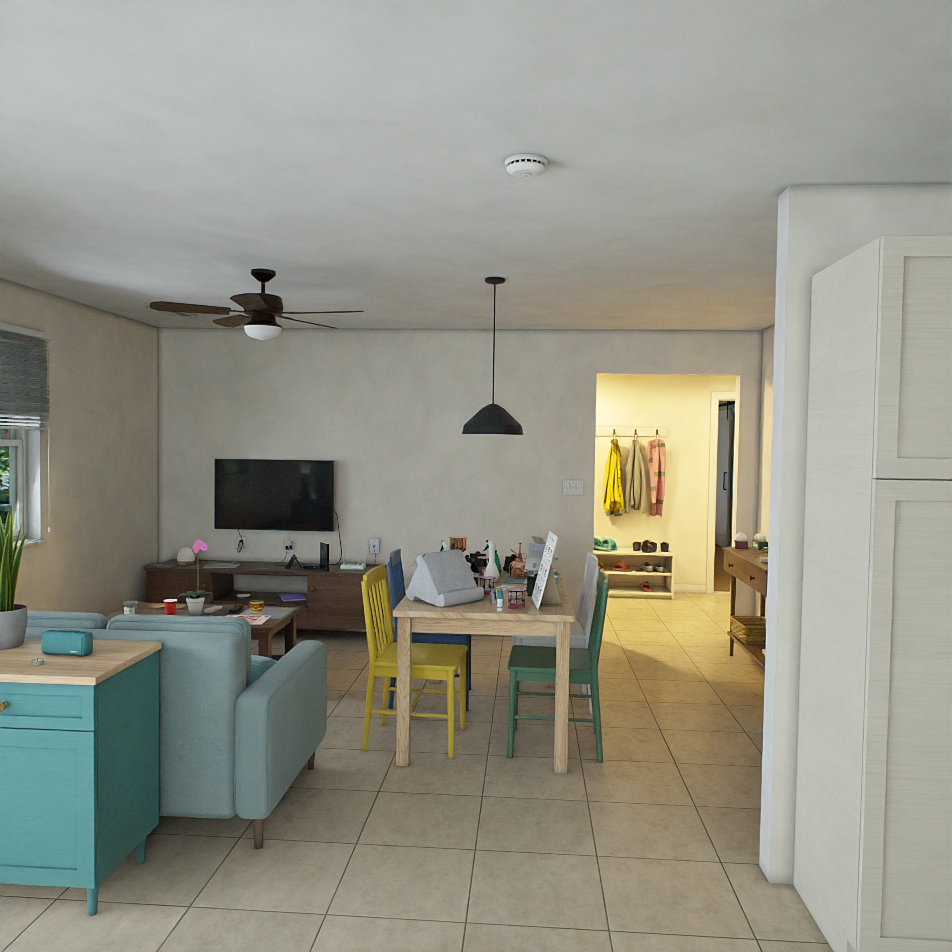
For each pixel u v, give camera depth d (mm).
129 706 2689
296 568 6123
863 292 2288
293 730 3214
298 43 1788
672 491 8269
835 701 2443
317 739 3576
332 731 4200
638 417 8265
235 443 6434
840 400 2444
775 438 2817
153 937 2447
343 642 6055
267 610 5050
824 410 2575
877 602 2206
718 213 3048
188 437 6461
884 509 2196
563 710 3697
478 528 6318
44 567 4974
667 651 5928
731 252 3659
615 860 2939
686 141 2331
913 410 2187
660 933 2503
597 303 5035
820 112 2116
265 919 2547
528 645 4521
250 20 1692
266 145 2411
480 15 1659
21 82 2005
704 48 1784
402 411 6327
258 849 2981
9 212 3174
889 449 2189
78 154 2511
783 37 1731
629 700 4780
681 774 3716
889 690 2220
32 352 4755
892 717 2222
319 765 3759
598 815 3293
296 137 2343
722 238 3414
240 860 2901
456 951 2401
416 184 2756
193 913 2573
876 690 2215
